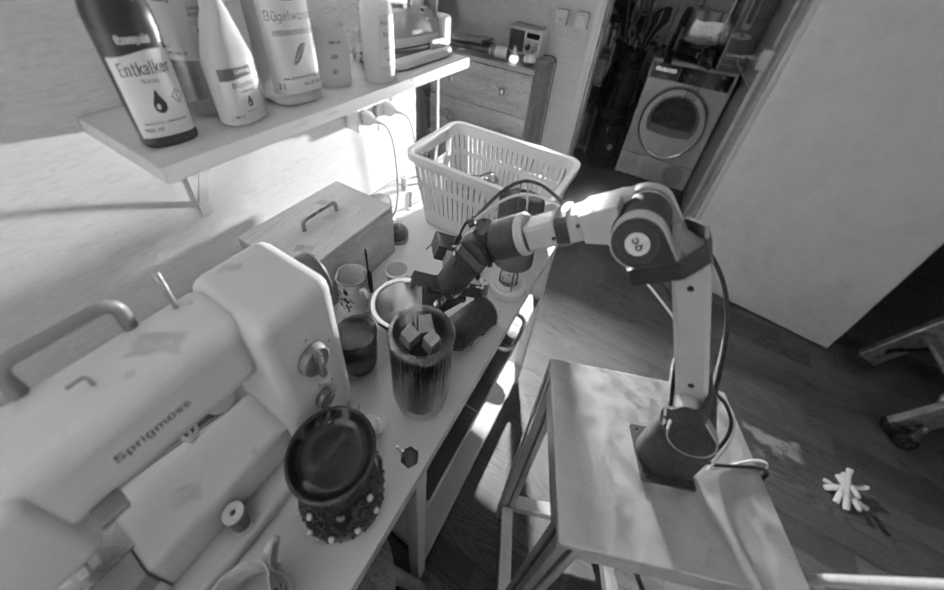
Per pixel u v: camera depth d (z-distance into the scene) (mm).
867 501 1352
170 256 713
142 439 336
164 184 660
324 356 471
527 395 1567
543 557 568
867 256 1626
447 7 2865
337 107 645
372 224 832
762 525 532
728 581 481
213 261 795
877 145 1463
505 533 1069
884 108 1410
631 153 3092
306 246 742
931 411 1421
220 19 475
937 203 1426
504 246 517
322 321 463
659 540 509
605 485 556
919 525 1305
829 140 1546
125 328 365
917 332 1623
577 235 451
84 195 569
